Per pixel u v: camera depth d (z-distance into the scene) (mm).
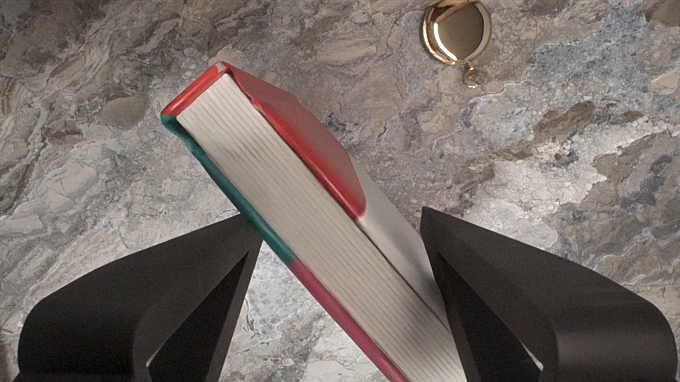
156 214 328
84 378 69
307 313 337
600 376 68
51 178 325
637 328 69
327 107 317
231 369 343
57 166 324
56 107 319
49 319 71
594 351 68
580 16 308
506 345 106
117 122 320
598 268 331
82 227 330
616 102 315
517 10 308
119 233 330
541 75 313
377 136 320
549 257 94
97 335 69
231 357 342
